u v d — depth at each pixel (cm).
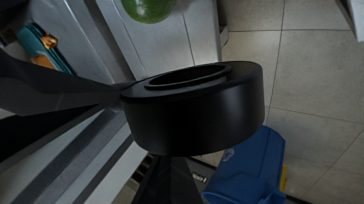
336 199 158.0
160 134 6.6
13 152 5.4
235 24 98.0
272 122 136.6
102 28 37.3
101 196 42.1
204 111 5.8
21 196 38.4
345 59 76.3
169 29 27.5
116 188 46.4
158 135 6.6
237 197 103.8
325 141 118.1
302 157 144.9
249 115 6.5
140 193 7.2
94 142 47.0
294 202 195.1
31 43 53.3
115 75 41.8
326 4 66.5
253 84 6.3
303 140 130.5
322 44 78.6
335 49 76.4
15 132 5.8
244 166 120.3
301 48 86.1
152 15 17.1
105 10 32.5
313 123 114.0
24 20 47.6
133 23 31.0
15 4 33.1
